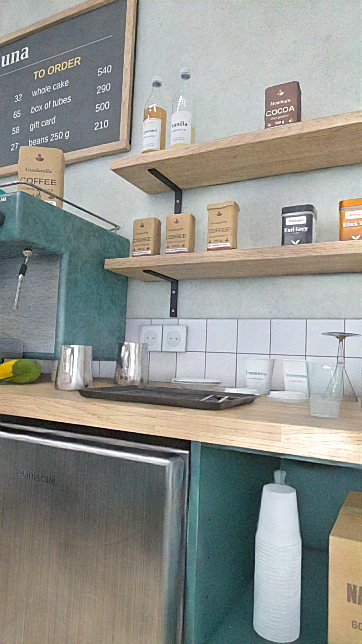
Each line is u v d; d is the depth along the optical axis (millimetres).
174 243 1272
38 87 1784
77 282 1216
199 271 1262
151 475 696
